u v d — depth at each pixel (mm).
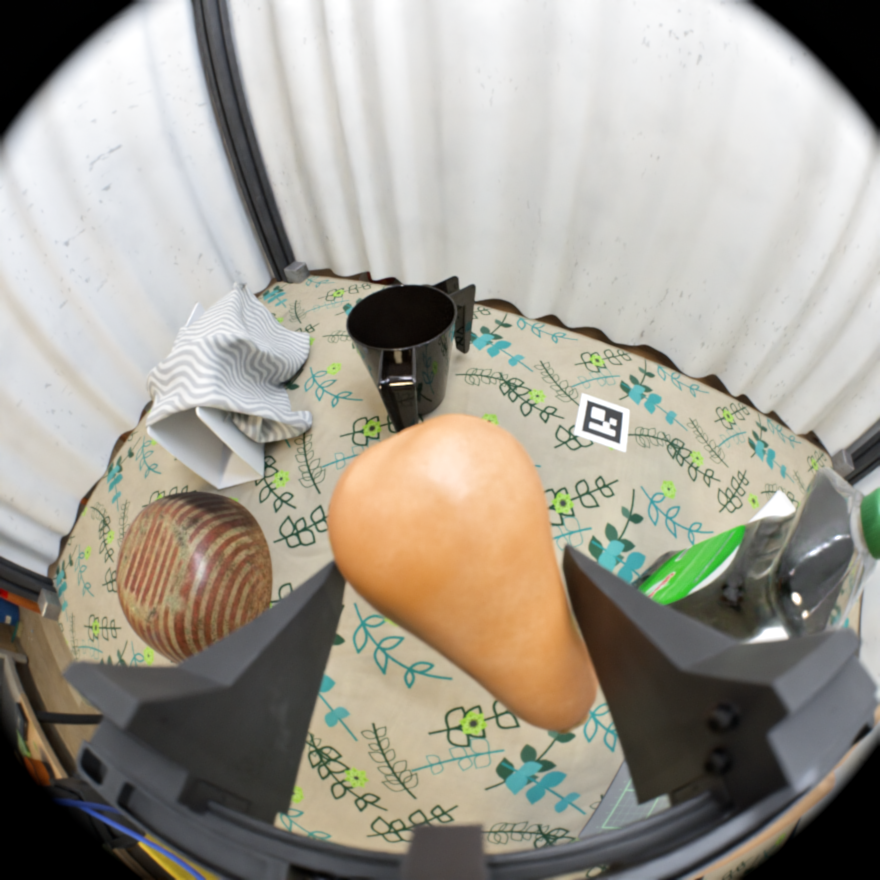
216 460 350
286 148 385
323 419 395
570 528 307
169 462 370
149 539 227
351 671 240
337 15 156
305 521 323
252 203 446
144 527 233
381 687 232
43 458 245
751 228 211
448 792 171
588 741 189
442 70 219
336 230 504
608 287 407
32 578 192
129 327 364
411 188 398
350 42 202
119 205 240
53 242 161
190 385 243
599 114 213
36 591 194
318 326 503
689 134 173
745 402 444
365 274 762
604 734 190
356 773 182
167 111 204
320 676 71
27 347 185
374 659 247
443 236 448
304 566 296
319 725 208
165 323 418
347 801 162
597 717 202
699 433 359
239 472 352
